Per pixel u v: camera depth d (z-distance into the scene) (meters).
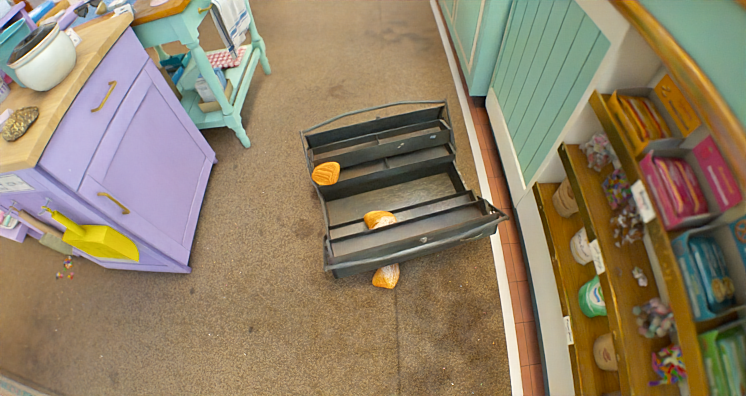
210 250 1.196
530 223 0.988
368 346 1.003
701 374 0.303
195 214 1.183
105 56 0.678
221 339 1.019
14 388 0.835
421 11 2.015
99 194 0.674
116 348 0.984
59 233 0.781
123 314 1.057
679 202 0.412
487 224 0.916
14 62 0.454
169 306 1.079
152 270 1.139
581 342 0.696
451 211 1.078
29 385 0.858
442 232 0.942
